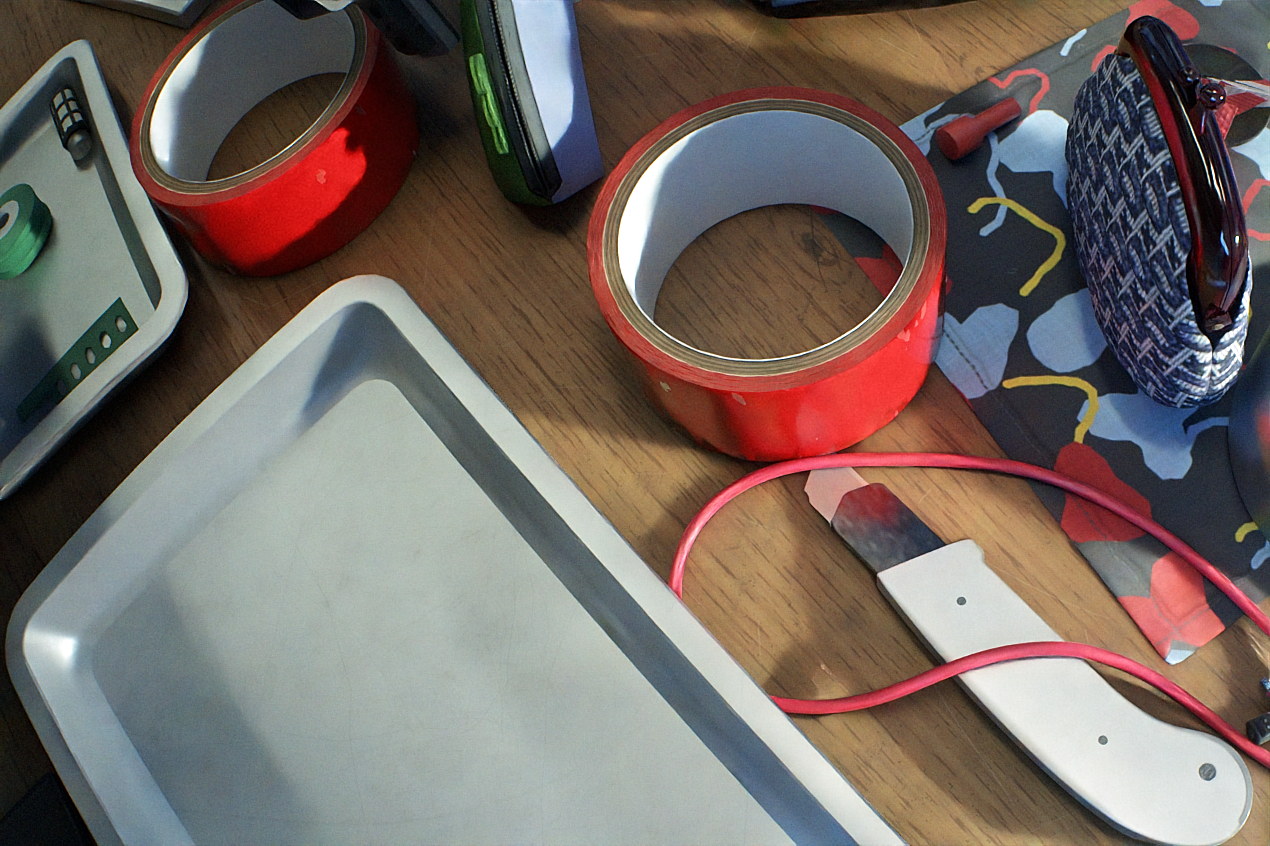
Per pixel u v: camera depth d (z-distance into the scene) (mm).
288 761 399
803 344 440
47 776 389
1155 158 360
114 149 433
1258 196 456
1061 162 458
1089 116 394
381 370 433
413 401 431
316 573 415
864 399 400
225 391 404
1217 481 427
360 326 422
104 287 446
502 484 419
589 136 425
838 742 405
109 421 434
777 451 418
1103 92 382
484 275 447
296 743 401
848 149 409
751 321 442
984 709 397
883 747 405
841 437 418
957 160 458
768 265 447
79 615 403
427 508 421
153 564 415
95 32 491
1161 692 410
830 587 418
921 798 401
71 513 424
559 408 434
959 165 457
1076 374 436
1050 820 400
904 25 475
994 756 405
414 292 446
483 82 370
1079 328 441
